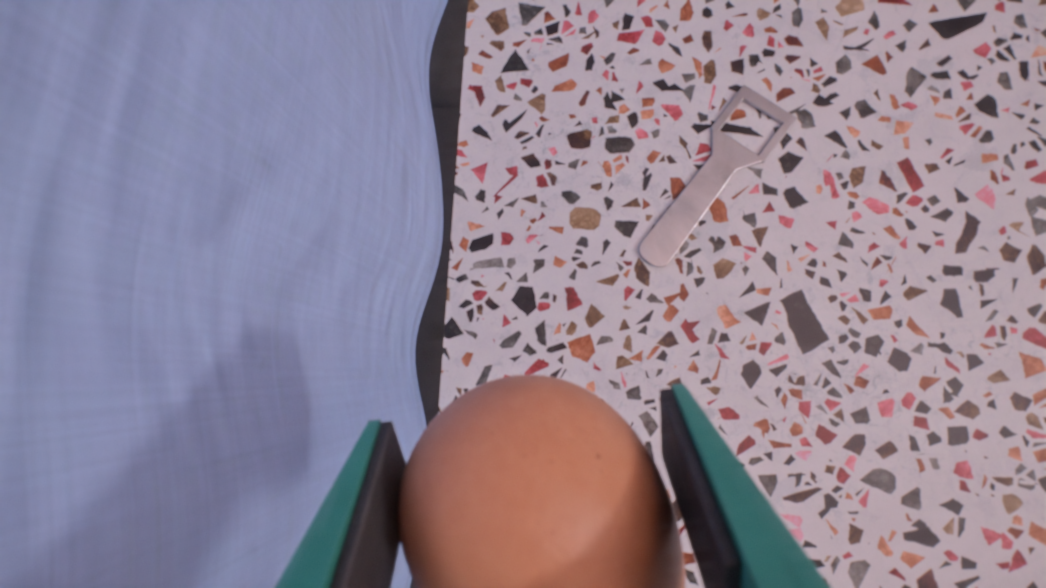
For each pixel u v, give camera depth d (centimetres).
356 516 7.6
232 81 15.2
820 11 35.8
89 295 11.7
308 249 20.7
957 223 33.1
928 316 32.6
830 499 31.9
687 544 32.5
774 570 5.9
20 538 9.4
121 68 11.9
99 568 10.8
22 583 9.4
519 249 35.9
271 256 18.4
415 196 30.8
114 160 12.1
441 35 122.5
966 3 34.8
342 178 22.1
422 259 33.3
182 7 13.2
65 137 10.9
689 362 33.8
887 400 32.3
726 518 6.6
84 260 11.5
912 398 32.1
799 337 33.3
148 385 13.0
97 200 11.8
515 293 35.6
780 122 34.9
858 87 34.8
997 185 33.2
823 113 34.9
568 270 35.4
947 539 31.0
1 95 9.7
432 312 111.8
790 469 32.4
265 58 16.5
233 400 16.0
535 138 36.8
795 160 34.7
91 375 11.5
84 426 11.1
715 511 6.8
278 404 18.4
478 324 35.6
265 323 18.4
